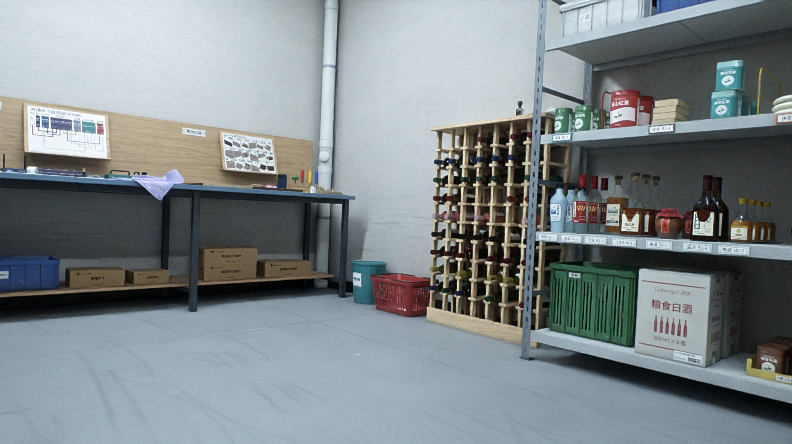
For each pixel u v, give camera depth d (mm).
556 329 2537
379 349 2616
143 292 3702
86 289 3077
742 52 2336
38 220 3279
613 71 2771
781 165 2225
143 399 1819
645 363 2132
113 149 3524
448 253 3187
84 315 3101
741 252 1883
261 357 2389
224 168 3948
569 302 2492
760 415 1919
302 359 2385
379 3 4200
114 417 1657
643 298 2173
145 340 2598
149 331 2783
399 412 1800
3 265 2852
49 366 2133
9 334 2602
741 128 1895
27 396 1801
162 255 3729
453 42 3609
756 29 2202
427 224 3772
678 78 2532
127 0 3553
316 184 4361
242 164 4056
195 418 1676
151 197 3718
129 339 2604
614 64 2719
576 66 2928
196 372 2136
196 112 3899
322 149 4530
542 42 2502
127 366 2176
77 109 3374
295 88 4444
